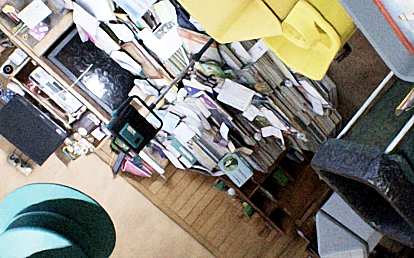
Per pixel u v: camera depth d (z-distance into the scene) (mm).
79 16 3376
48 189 121
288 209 4465
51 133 3847
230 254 4803
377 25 1368
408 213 1340
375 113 1598
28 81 3915
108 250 131
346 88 2887
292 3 1020
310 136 3290
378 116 1571
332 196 3190
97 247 127
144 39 3316
